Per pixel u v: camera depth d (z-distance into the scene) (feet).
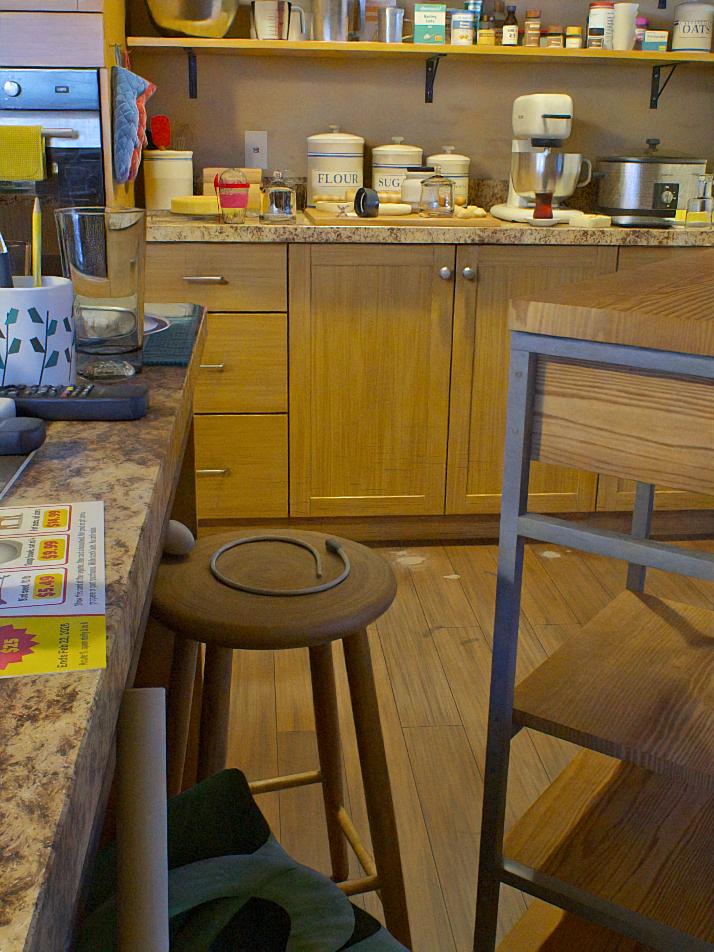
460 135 10.820
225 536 4.702
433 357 9.436
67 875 1.197
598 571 9.539
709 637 4.860
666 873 4.354
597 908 4.145
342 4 9.560
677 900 4.197
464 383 9.539
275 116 10.588
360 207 9.167
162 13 9.435
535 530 3.877
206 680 4.029
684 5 10.140
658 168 10.041
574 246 9.247
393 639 8.189
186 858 2.474
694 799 4.851
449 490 9.848
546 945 4.799
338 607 4.017
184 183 10.183
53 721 1.377
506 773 4.306
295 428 9.518
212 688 4.019
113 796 5.378
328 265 9.115
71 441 2.622
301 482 9.683
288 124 10.624
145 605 2.722
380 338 9.359
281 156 10.715
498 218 10.123
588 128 10.920
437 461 9.747
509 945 4.797
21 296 2.853
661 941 4.002
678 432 3.553
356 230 8.942
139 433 2.702
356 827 5.946
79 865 1.275
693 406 3.501
